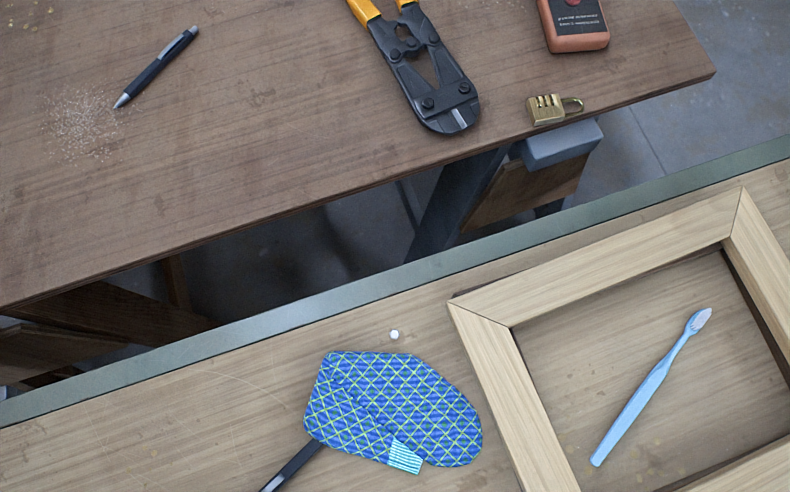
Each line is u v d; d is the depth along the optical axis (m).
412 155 0.620
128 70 0.652
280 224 1.375
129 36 0.667
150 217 0.595
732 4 1.600
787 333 0.475
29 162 0.614
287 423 0.486
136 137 0.624
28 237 0.587
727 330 0.514
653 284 0.527
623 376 0.500
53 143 0.621
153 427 0.483
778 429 0.487
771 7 1.600
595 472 0.475
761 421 0.489
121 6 0.681
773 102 1.498
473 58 0.660
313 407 0.473
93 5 0.681
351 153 0.620
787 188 0.559
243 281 1.330
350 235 1.368
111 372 0.498
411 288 0.525
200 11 0.678
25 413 0.485
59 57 0.657
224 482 0.470
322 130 0.628
